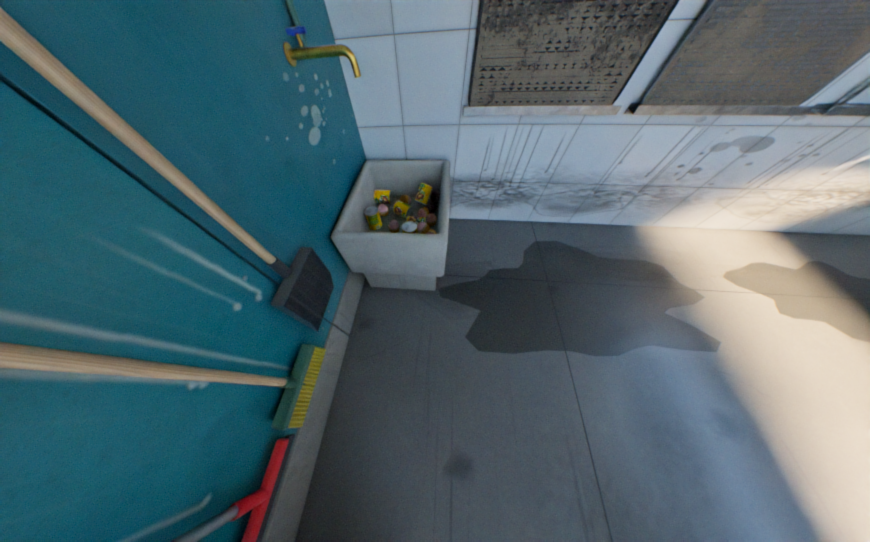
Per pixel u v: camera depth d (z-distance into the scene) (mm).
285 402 555
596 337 977
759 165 942
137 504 296
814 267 1099
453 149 1053
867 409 757
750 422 764
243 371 470
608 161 1014
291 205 593
